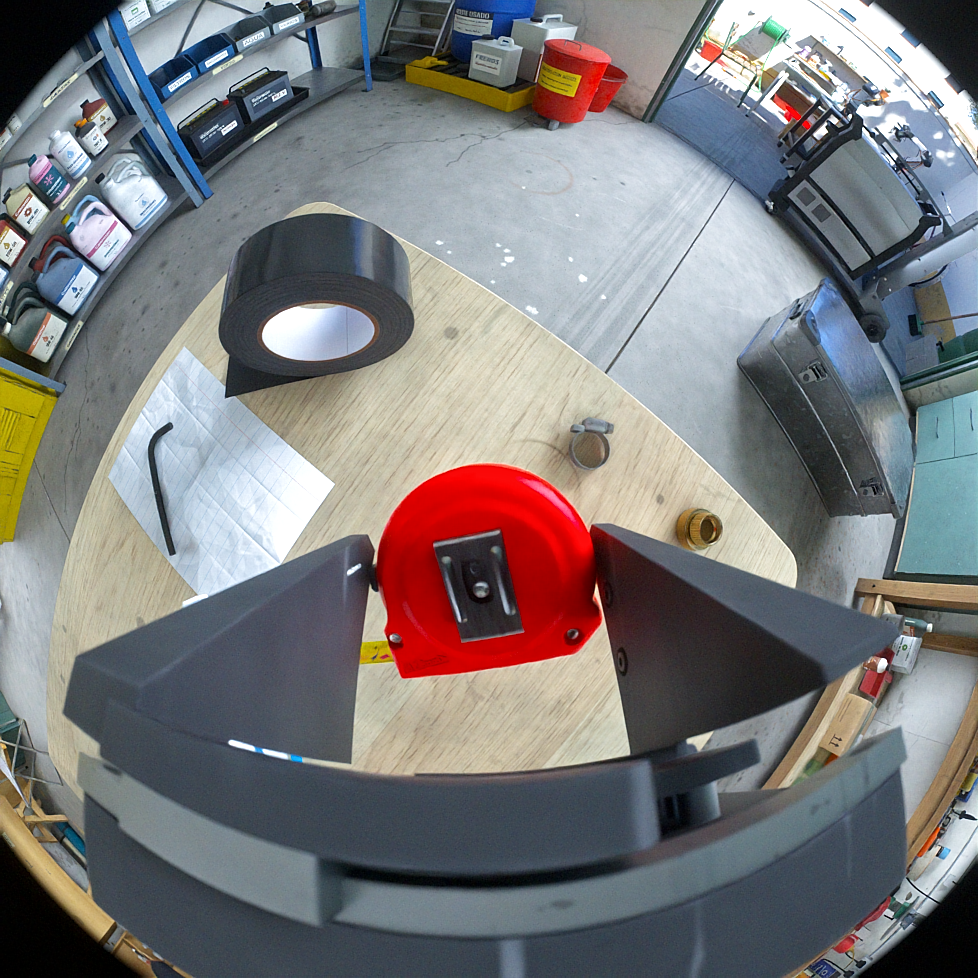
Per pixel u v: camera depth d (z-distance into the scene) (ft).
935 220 1.530
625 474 0.769
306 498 0.676
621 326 3.370
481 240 3.274
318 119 3.228
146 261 2.726
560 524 0.338
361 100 3.353
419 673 0.361
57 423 2.360
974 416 2.401
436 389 0.733
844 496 3.200
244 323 0.440
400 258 0.507
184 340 0.662
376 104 3.368
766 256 3.926
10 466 1.736
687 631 0.188
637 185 3.692
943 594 2.018
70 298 1.915
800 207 3.582
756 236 3.958
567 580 0.340
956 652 1.990
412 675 0.363
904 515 3.774
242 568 0.642
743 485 3.399
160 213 2.423
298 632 0.213
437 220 3.240
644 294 3.460
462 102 3.540
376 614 0.675
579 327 3.303
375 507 0.695
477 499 0.338
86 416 2.477
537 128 3.618
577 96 3.019
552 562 0.338
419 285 0.751
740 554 0.794
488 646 0.349
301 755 0.176
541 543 0.336
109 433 2.536
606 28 2.436
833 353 2.449
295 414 0.690
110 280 2.330
